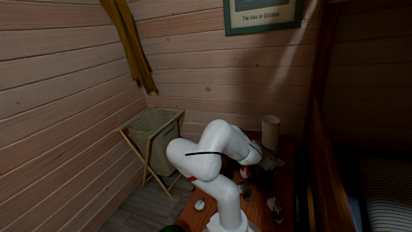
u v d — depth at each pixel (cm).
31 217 97.6
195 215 80.3
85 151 118.9
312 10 89.2
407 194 67.2
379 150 108.8
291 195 83.1
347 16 85.6
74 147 112.6
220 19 107.3
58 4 101.0
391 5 79.3
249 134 129.5
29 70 91.8
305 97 110.1
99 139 127.5
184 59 129.6
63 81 104.8
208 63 123.9
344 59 93.7
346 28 87.7
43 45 96.0
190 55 126.2
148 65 138.6
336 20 80.7
